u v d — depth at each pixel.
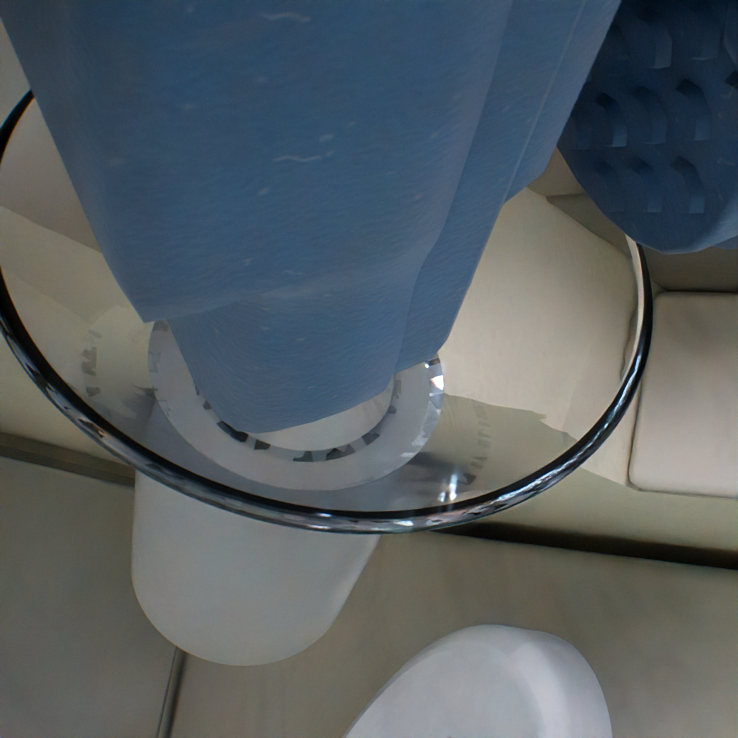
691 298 0.201
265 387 0.058
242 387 0.059
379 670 0.300
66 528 0.291
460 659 0.254
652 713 0.268
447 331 0.063
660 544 0.290
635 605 0.276
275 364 0.056
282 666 0.313
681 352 0.200
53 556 0.288
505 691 0.248
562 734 0.244
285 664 0.313
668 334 0.201
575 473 0.195
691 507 0.213
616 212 0.079
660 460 0.197
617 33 0.070
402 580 0.303
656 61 0.066
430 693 0.259
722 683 0.263
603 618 0.278
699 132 0.065
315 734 0.304
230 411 0.064
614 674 0.274
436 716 0.258
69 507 0.291
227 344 0.056
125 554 0.306
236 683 0.318
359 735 0.268
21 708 0.283
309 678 0.308
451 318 0.061
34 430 0.267
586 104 0.077
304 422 0.065
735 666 0.263
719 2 0.060
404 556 0.305
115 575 0.303
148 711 0.314
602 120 0.074
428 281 0.055
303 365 0.057
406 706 0.262
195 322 0.058
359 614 0.306
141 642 0.311
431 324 0.060
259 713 0.312
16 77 0.105
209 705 0.320
